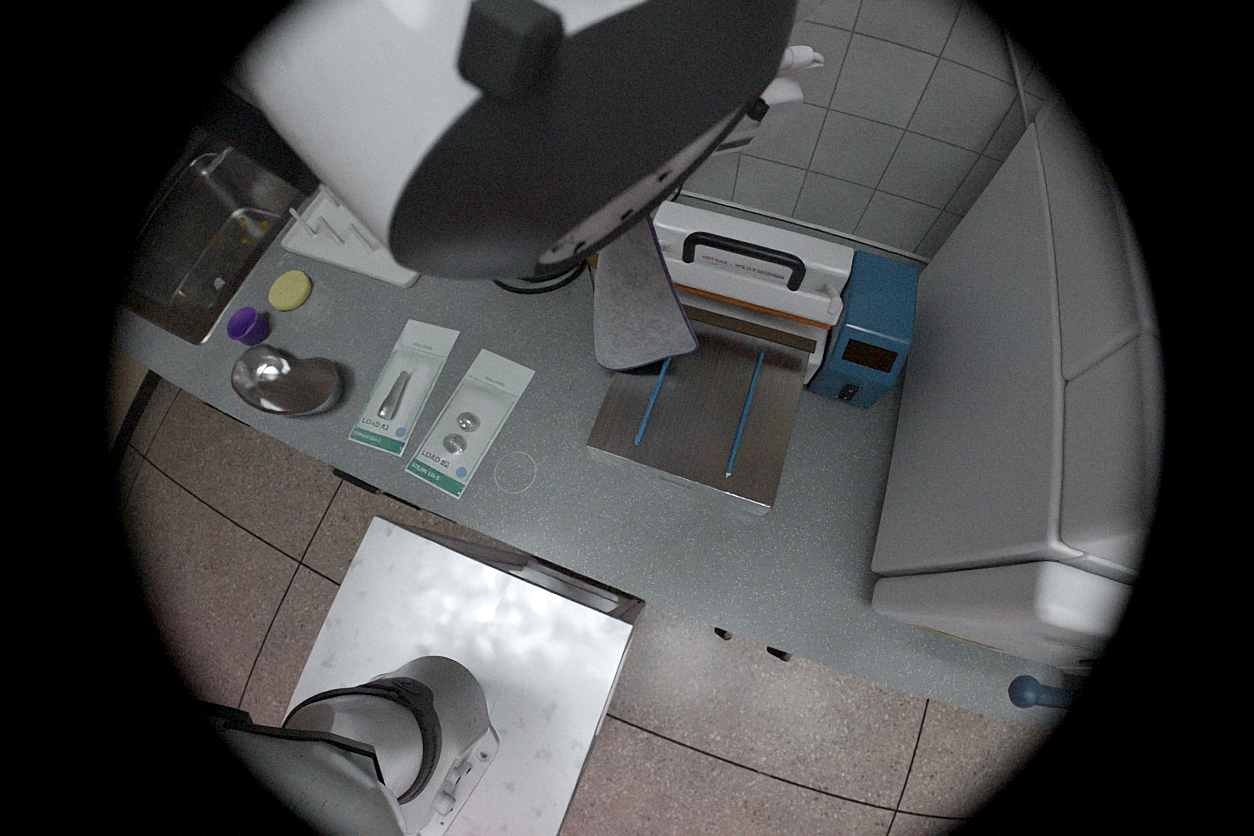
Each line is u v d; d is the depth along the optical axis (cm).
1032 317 34.3
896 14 41.3
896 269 54.2
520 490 58.5
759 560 54.2
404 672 49.6
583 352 65.5
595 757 120.6
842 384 56.1
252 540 146.3
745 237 56.7
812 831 110.2
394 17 6.1
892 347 51.2
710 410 53.8
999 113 45.5
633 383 55.5
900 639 50.0
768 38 8.7
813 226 72.0
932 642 49.6
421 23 6.1
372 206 8.3
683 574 54.0
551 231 9.1
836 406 60.9
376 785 23.7
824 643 50.4
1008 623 28.4
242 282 73.5
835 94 52.3
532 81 5.8
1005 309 38.9
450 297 70.0
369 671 54.8
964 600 32.5
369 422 62.7
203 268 99.9
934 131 51.2
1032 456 29.8
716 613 52.2
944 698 47.2
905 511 47.3
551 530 56.5
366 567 59.7
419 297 70.4
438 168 7.3
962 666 48.4
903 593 42.1
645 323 48.5
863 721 120.5
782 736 120.5
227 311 71.8
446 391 64.1
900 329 51.1
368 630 56.7
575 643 55.5
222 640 133.6
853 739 118.9
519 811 48.5
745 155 65.2
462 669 54.1
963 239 52.3
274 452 158.2
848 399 57.2
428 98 6.6
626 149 8.2
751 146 30.1
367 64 6.5
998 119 46.2
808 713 122.3
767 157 64.1
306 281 71.1
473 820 48.1
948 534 37.7
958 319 48.3
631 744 121.6
